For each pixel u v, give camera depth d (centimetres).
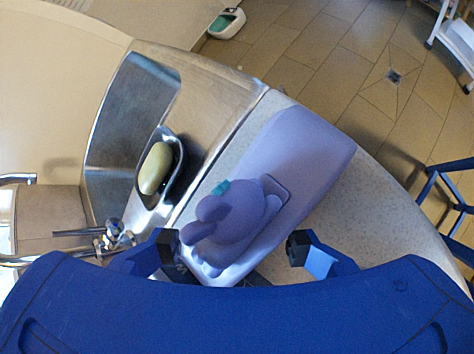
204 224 5.2
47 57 20.1
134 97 51.1
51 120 33.4
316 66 92.6
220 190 5.7
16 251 18.4
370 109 77.5
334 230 12.9
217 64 19.4
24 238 23.4
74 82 33.0
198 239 5.2
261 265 16.0
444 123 49.5
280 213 7.6
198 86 21.0
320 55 90.6
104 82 41.4
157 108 60.9
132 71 43.9
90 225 46.0
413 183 64.5
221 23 128.0
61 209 42.4
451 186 42.0
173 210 22.2
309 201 7.0
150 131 65.9
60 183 48.4
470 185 37.7
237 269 8.6
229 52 126.7
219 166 18.7
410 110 63.3
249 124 17.1
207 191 19.4
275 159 7.8
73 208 47.2
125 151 63.1
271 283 15.2
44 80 23.8
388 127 72.3
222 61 129.9
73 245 37.8
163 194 20.3
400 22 52.4
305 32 94.1
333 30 83.4
